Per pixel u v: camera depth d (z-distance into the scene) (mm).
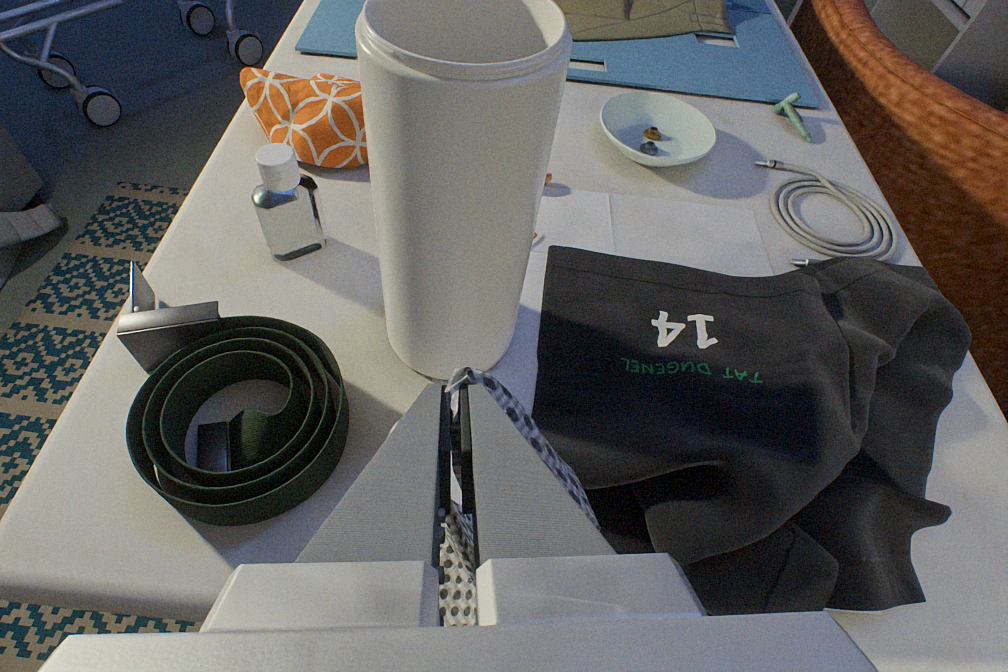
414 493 81
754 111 562
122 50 1906
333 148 444
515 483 84
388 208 250
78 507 288
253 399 332
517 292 309
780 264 432
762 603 263
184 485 266
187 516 289
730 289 403
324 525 73
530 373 356
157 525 285
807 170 497
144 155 1583
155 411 296
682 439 296
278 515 293
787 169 507
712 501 275
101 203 1457
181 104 1740
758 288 403
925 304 371
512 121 203
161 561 275
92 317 1239
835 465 291
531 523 74
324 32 583
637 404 337
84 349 1188
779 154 520
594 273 406
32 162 1535
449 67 185
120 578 269
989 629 282
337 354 355
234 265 393
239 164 458
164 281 380
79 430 313
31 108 1680
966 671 271
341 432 303
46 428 1078
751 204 473
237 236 410
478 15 243
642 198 467
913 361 375
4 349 1174
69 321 1229
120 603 267
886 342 370
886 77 683
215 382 325
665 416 326
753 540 264
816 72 795
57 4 1554
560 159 491
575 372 355
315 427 308
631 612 53
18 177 1339
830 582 264
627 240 435
